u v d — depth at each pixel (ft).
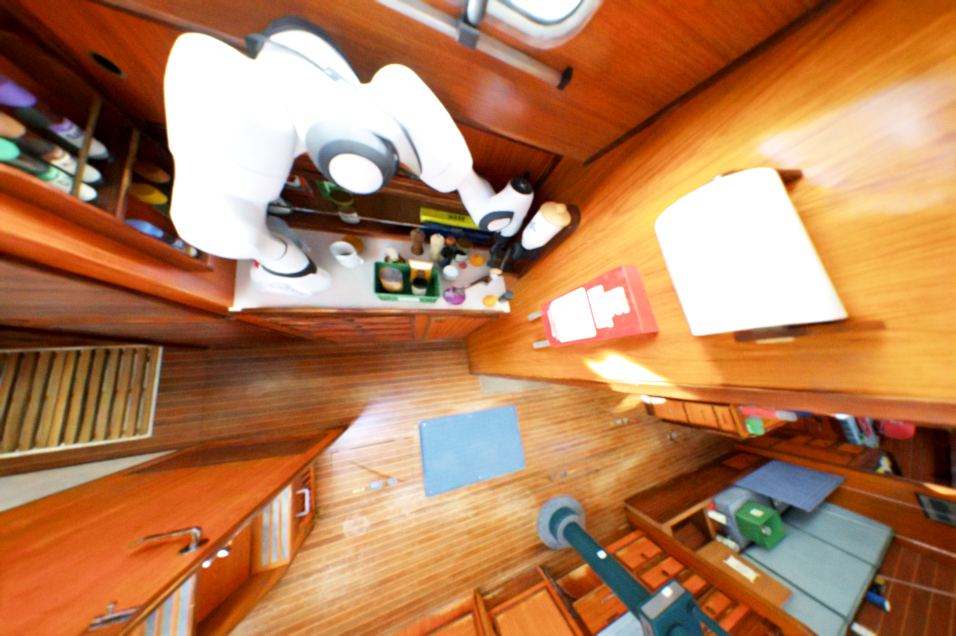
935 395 0.606
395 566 4.231
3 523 1.726
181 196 1.087
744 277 0.688
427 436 4.961
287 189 2.353
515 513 5.242
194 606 2.178
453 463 5.017
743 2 0.717
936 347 0.600
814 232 0.761
